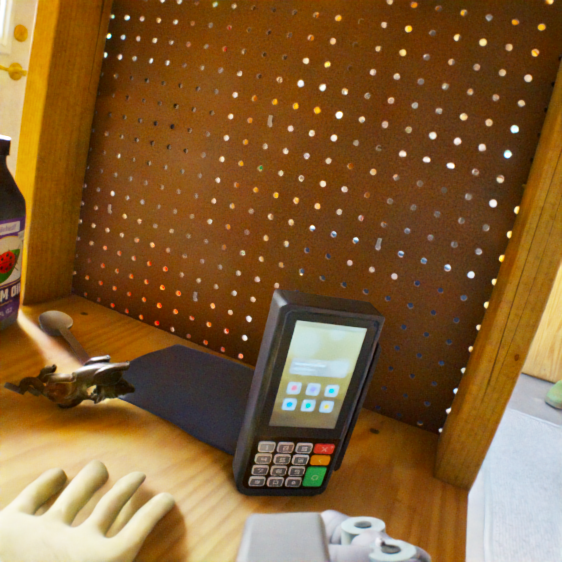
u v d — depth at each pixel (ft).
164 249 2.020
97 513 0.944
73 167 2.022
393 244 1.676
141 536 0.915
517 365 1.312
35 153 1.819
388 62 1.571
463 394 1.452
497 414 1.355
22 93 5.577
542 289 1.255
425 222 1.623
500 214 1.529
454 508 1.321
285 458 1.189
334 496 1.279
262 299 1.895
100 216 2.116
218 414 1.547
